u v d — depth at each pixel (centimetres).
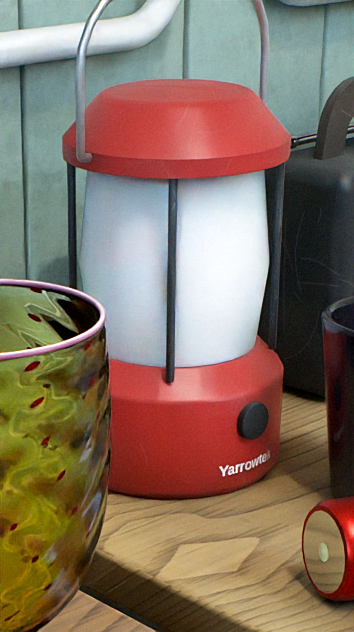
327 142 78.4
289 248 79.4
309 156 79.5
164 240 65.9
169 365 67.7
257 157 64.4
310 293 79.3
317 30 85.8
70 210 69.7
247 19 81.9
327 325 66.0
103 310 44.5
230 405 68.8
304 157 79.2
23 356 41.2
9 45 70.1
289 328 81.2
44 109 75.1
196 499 70.7
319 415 80.2
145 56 78.2
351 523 58.8
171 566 64.5
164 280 66.5
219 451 69.6
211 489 70.4
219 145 63.7
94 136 65.2
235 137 64.1
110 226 66.9
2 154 74.4
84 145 64.5
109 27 73.6
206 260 66.3
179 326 67.6
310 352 80.6
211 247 66.2
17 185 75.6
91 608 57.0
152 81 68.9
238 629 60.5
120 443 69.8
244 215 66.6
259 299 69.6
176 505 70.1
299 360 81.4
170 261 65.5
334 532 59.4
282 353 82.1
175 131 63.6
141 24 74.8
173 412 68.3
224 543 66.4
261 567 64.3
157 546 66.3
